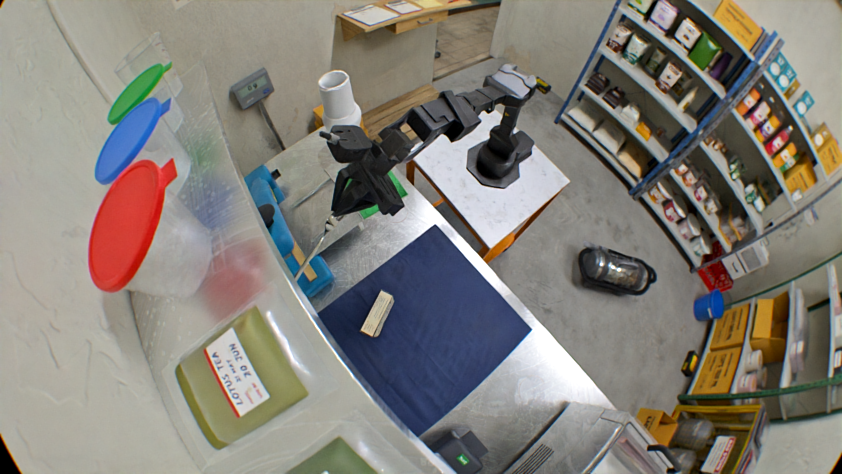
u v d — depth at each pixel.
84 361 0.079
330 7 1.148
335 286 0.693
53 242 0.086
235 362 0.174
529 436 0.539
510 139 0.784
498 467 0.499
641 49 1.228
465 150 0.984
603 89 1.748
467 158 0.956
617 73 1.768
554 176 0.964
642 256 1.723
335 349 0.218
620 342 1.434
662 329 1.463
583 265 1.496
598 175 2.029
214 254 0.239
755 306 0.963
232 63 1.004
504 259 1.662
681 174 1.465
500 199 0.902
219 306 0.216
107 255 0.120
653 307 1.541
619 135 1.973
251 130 1.405
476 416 0.566
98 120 0.216
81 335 0.090
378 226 0.775
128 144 0.173
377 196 0.388
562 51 2.078
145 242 0.132
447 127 0.403
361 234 0.762
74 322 0.087
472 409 0.574
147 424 0.115
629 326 1.482
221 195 0.270
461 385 0.601
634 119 1.604
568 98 1.968
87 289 0.125
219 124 0.324
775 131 0.693
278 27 1.041
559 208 1.852
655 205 1.808
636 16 1.092
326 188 0.749
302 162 0.859
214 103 0.362
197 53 0.811
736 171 0.991
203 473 0.130
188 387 0.157
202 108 0.339
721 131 1.178
